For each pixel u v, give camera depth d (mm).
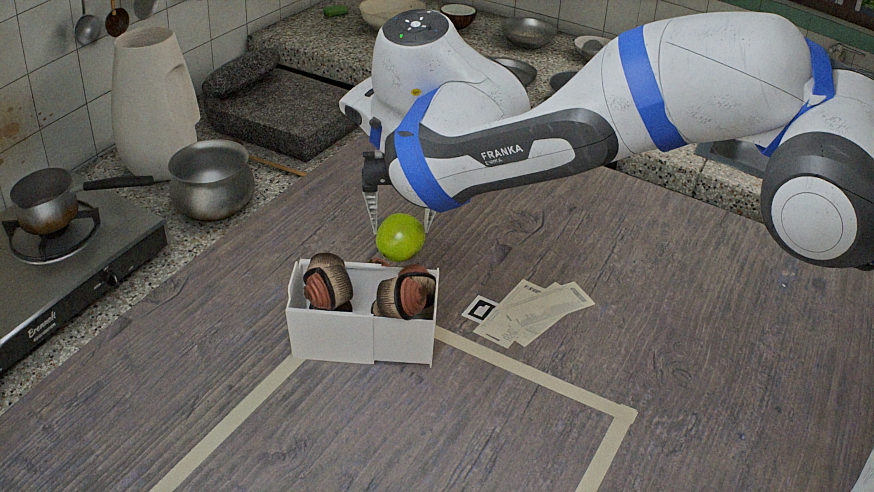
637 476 974
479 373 1116
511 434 1026
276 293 1229
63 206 1301
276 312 1193
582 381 1112
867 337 1211
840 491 944
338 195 1465
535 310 1230
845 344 1195
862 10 1783
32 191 1361
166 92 1536
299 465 962
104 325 1298
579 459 995
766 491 950
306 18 2225
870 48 1745
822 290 1313
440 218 1422
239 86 1860
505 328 1194
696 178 1627
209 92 1815
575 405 1074
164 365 1082
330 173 1526
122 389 1036
